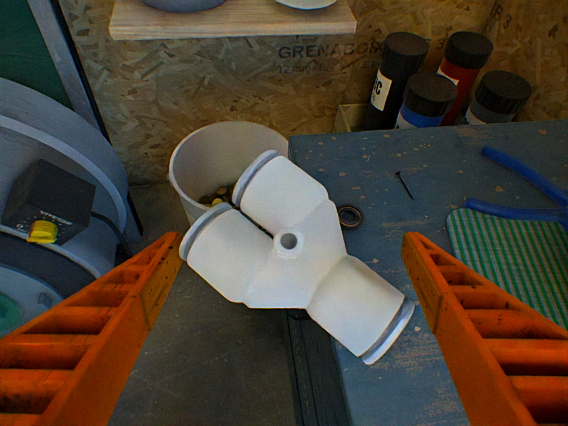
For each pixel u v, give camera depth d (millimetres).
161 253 127
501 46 874
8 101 620
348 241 422
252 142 1030
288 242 139
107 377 89
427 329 367
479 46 802
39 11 616
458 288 106
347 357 347
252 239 129
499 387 75
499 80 731
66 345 88
